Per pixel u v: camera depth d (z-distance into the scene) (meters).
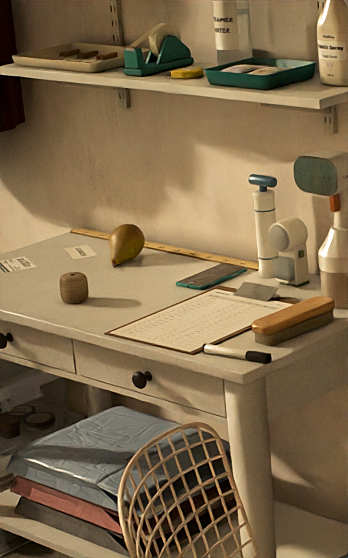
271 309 3.028
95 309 3.103
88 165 3.612
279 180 3.230
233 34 3.076
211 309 3.049
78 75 3.213
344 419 3.312
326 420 3.348
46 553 3.770
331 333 2.889
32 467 3.384
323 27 2.889
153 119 3.423
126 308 3.097
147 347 2.875
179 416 3.665
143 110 3.435
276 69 2.957
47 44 3.582
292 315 2.873
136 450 3.381
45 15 3.557
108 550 3.284
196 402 2.883
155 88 3.075
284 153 3.198
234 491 2.462
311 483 3.437
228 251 3.391
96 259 3.432
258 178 3.172
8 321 3.196
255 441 2.810
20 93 3.616
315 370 2.930
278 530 3.301
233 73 2.946
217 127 3.301
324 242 3.016
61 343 3.100
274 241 3.127
